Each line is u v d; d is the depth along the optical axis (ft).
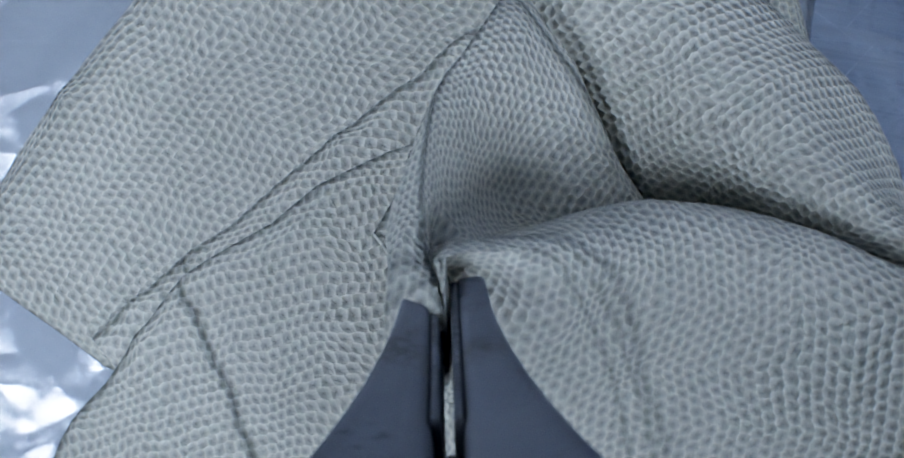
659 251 0.784
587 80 0.943
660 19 0.921
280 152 0.969
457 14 0.951
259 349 0.949
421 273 0.695
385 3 0.953
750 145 0.902
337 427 0.566
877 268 0.830
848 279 0.820
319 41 0.960
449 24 0.954
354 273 0.944
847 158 0.899
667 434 0.817
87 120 0.970
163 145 0.972
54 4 1.026
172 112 0.969
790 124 0.898
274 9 0.957
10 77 1.022
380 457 0.537
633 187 0.926
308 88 0.964
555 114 0.877
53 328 0.984
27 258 0.973
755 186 0.908
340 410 0.937
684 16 0.919
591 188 0.899
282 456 0.940
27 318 1.005
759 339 0.813
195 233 0.979
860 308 0.818
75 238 0.977
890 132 1.009
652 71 0.922
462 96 0.809
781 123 0.899
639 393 0.802
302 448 0.938
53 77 1.021
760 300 0.809
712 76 0.910
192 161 0.975
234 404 0.953
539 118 0.870
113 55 0.970
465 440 0.560
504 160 0.859
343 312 0.942
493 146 0.845
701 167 0.921
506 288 0.734
